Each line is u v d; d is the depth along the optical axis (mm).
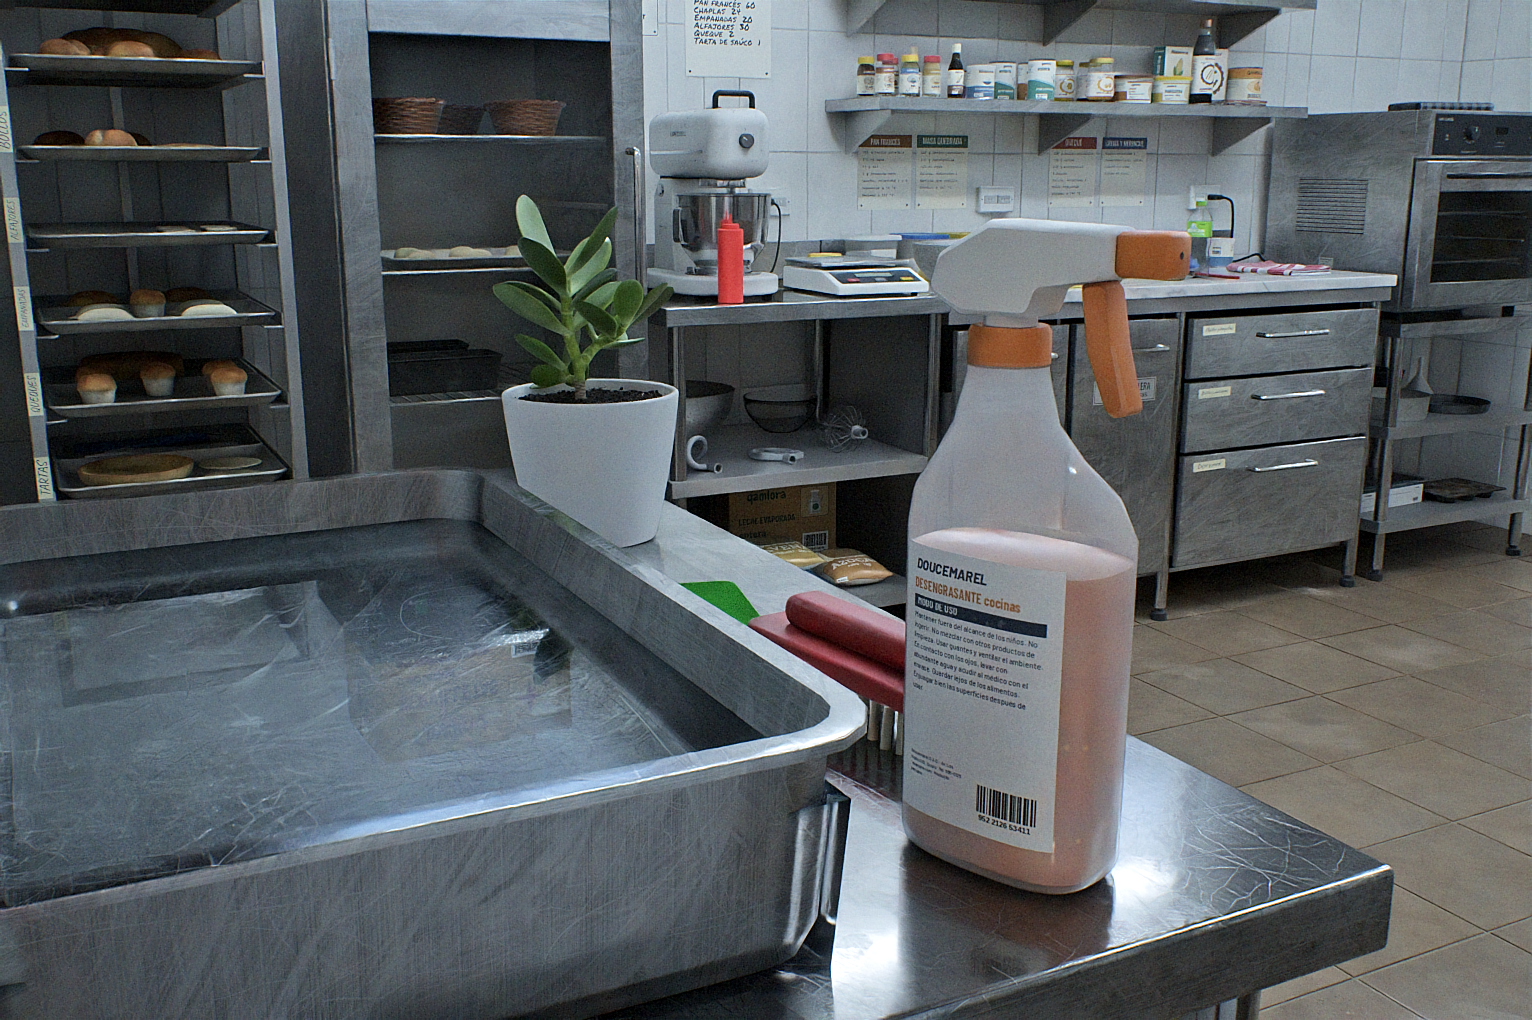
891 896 600
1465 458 5040
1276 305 3869
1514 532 4572
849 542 3937
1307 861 631
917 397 3560
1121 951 560
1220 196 4443
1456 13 4831
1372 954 2269
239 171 3188
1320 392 3939
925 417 3461
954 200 4089
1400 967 2232
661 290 1153
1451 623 3913
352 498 924
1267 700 3347
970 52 4016
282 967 444
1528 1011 2116
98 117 3081
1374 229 4215
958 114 4015
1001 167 4141
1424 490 4536
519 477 1144
